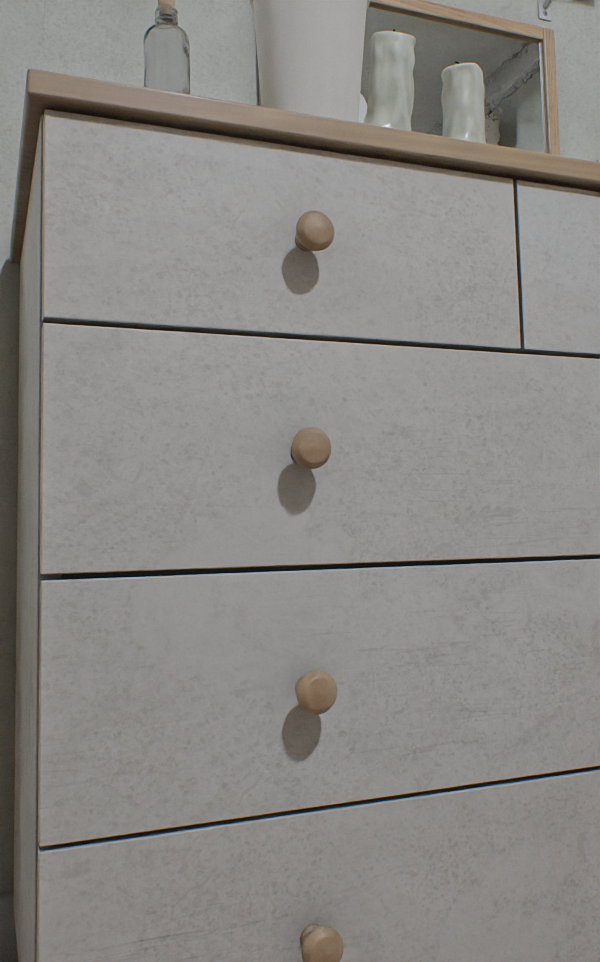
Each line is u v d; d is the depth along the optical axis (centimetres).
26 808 76.1
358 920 70.9
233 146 73.5
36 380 70.4
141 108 69.7
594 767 81.9
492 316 81.3
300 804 70.1
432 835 74.0
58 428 66.1
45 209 67.3
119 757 65.3
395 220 78.5
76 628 65.1
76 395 66.8
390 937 71.7
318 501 73.2
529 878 77.0
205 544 69.3
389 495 75.6
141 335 69.1
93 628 65.6
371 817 72.2
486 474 79.4
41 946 62.2
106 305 68.3
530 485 81.0
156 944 65.0
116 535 66.8
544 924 77.1
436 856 73.9
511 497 80.1
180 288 70.6
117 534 66.9
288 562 71.7
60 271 67.2
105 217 68.9
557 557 129.9
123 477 67.5
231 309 72.0
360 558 74.1
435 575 76.5
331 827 70.8
